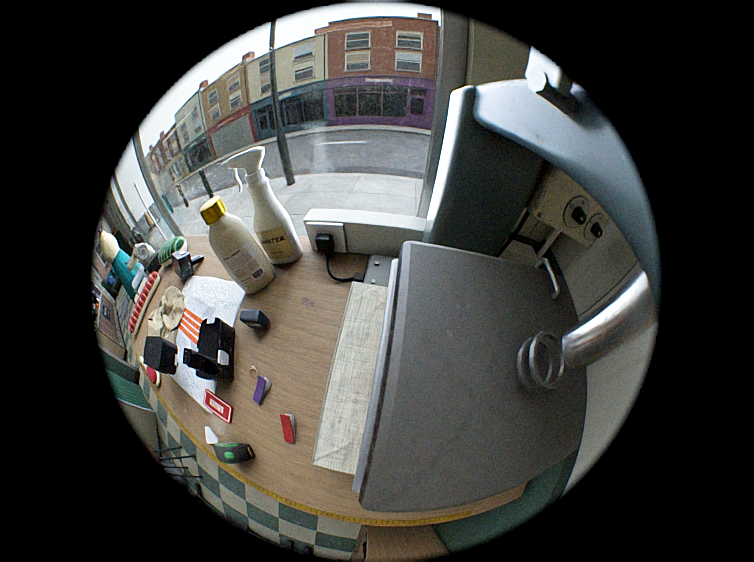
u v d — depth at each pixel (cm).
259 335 30.9
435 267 12.0
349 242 40.3
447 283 11.3
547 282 11.5
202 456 39.8
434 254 12.7
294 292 36.9
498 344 8.8
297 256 41.3
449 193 16.7
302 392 25.6
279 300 35.6
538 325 9.3
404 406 7.2
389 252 41.1
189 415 16.1
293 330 32.1
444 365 8.4
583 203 9.1
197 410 17.9
